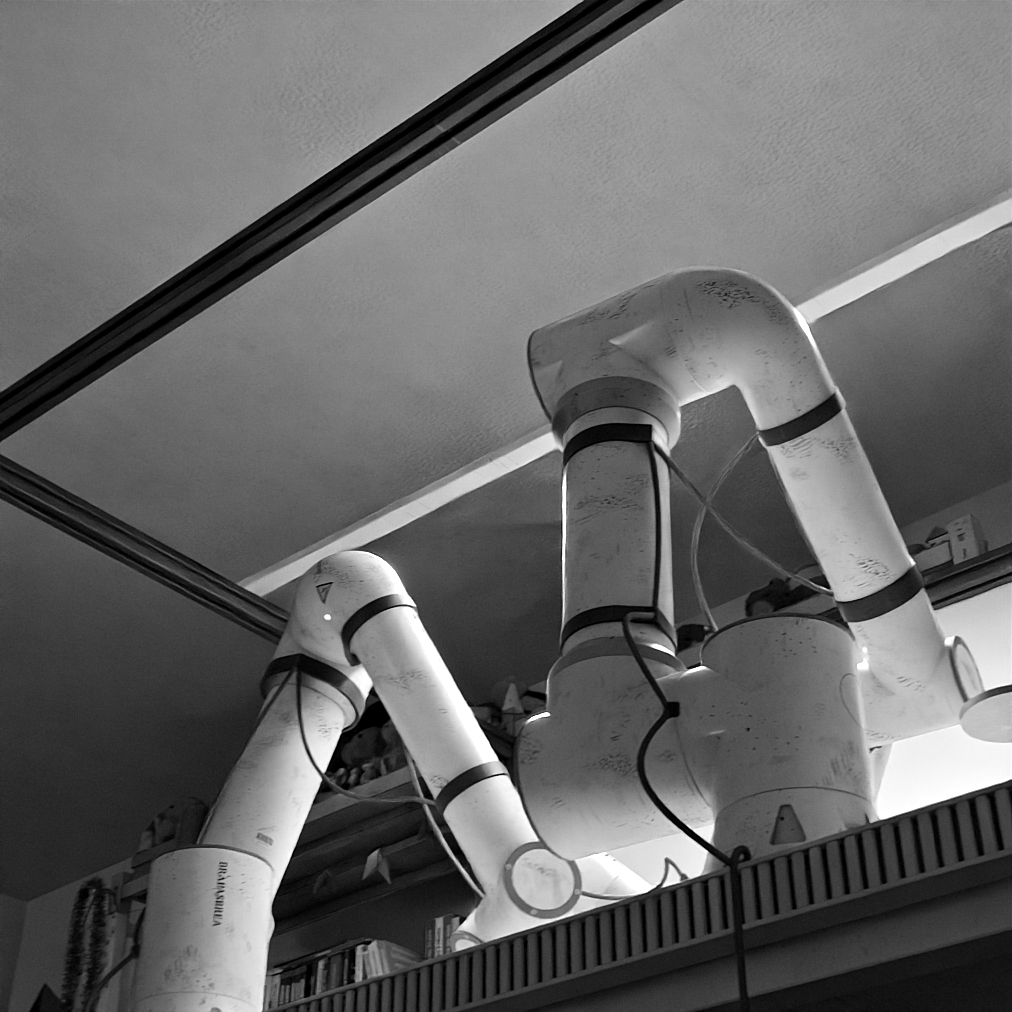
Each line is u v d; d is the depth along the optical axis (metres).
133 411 3.306
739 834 1.149
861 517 1.512
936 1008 1.206
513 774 2.984
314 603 1.831
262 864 1.595
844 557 1.524
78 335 3.121
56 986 5.039
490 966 1.175
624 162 2.768
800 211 2.859
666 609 1.374
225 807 1.781
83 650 4.063
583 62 1.726
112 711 4.316
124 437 3.375
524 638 4.016
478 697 4.253
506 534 3.656
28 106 2.671
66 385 2.162
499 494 3.534
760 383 1.491
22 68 2.609
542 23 2.538
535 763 1.288
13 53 2.585
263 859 1.599
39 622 3.957
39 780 4.642
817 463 1.501
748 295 1.478
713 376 1.497
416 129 1.816
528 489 3.519
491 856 1.672
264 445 3.396
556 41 1.709
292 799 1.793
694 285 1.487
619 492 1.422
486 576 3.793
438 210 2.858
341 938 4.275
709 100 2.660
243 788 1.787
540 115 2.685
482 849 1.678
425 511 2.451
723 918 1.069
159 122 2.698
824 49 2.577
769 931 1.052
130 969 4.825
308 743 1.830
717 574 3.785
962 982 1.162
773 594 3.062
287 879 3.955
